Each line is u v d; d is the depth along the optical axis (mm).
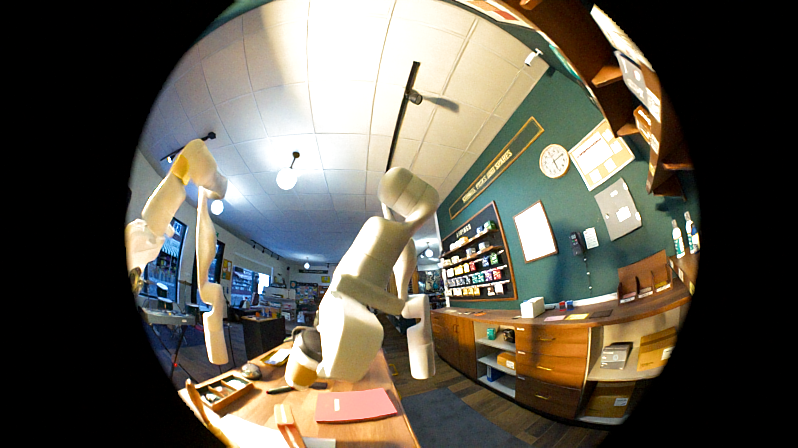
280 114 1081
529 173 1309
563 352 539
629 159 369
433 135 1717
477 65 918
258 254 5018
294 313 3446
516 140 1393
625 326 316
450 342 1897
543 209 1168
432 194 251
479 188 2083
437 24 591
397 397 318
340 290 144
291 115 1143
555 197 1056
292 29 382
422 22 576
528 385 666
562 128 866
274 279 6126
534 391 591
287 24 318
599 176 637
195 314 948
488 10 297
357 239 221
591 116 569
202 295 236
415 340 491
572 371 416
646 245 298
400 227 226
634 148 309
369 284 177
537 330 784
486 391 1061
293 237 4190
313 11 310
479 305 1994
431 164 2189
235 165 1391
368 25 562
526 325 874
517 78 960
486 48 744
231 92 566
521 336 900
